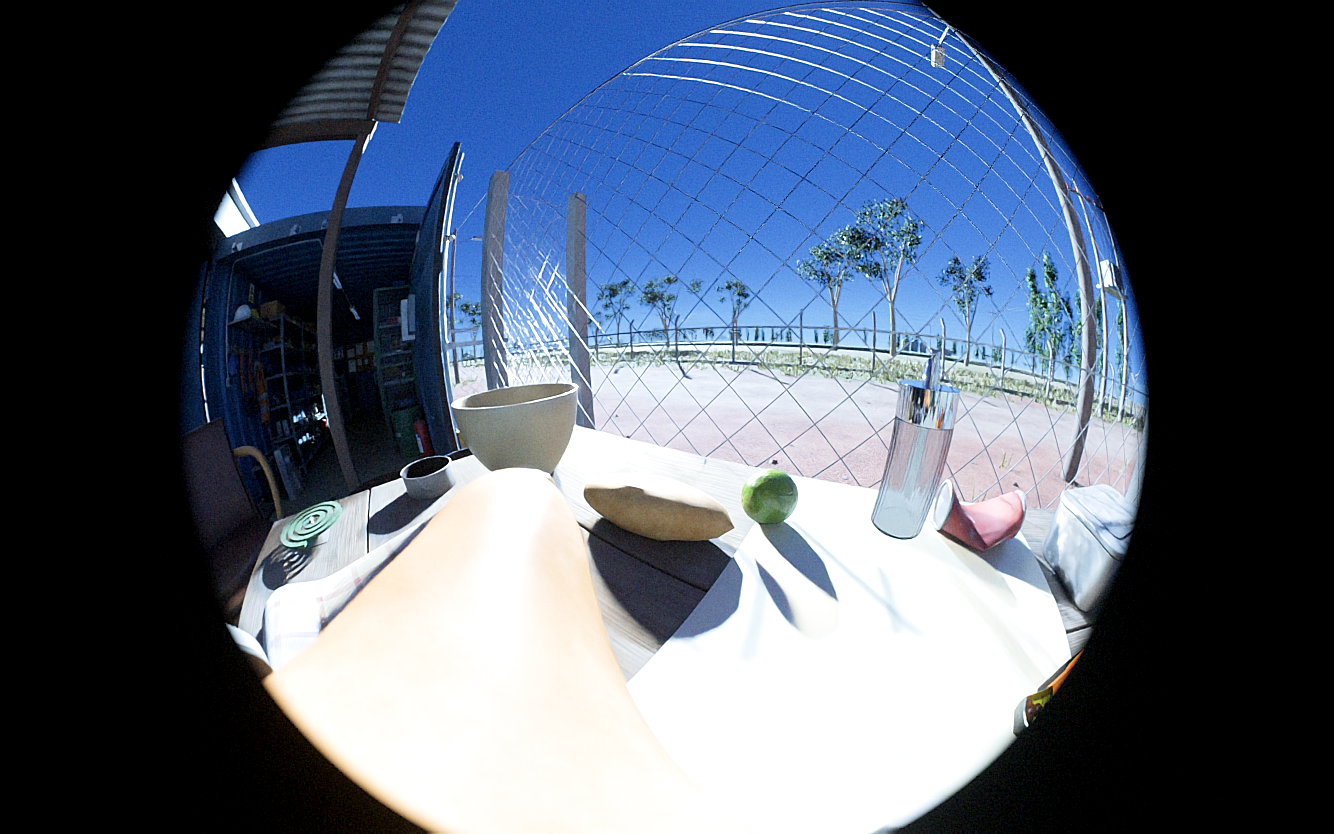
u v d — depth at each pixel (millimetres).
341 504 208
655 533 223
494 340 1160
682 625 142
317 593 65
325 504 166
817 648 107
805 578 168
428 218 1120
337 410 570
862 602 130
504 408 266
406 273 2587
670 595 172
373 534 180
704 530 212
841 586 150
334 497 1138
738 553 208
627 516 232
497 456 287
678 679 103
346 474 600
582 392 1657
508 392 417
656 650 126
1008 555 89
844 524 220
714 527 212
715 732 68
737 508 279
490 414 263
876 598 128
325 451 1992
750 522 253
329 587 81
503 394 412
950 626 74
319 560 104
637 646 129
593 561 208
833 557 182
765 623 136
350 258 1441
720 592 168
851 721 52
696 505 222
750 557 201
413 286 2103
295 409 1641
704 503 226
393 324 2099
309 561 93
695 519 214
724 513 222
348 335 3744
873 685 67
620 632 139
